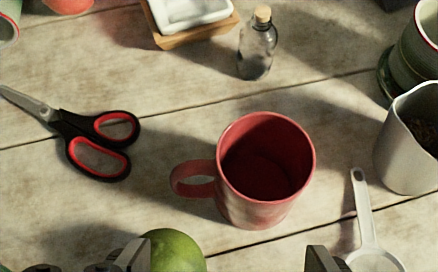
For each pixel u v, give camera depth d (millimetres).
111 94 490
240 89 498
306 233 432
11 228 422
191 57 514
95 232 425
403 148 388
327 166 462
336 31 538
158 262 343
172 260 345
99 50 515
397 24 548
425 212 443
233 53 518
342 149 471
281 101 493
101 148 451
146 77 501
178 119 480
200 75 504
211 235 428
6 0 463
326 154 468
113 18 535
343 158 467
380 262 420
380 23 548
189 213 437
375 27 545
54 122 462
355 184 449
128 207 437
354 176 458
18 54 510
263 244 426
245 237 428
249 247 425
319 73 511
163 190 446
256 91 500
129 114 469
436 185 457
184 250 355
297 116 486
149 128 474
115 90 492
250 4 551
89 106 483
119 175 440
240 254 421
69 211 433
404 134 377
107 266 137
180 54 515
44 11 539
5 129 468
